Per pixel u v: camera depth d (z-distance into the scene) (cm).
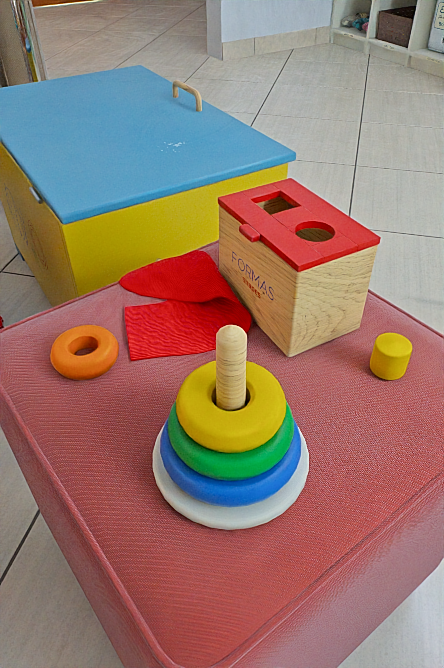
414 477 41.4
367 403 46.2
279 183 54.4
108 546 37.6
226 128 95.7
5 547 77.7
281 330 49.7
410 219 149.5
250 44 277.4
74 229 74.8
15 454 57.6
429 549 52.9
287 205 56.4
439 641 67.9
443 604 71.3
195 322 54.3
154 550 36.6
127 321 54.3
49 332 53.9
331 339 52.1
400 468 41.6
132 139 92.1
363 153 184.3
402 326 54.2
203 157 86.1
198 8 379.1
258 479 36.3
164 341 51.9
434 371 49.3
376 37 279.3
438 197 159.4
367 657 66.6
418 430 44.1
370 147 188.3
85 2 398.0
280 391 36.7
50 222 79.8
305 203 51.2
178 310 55.9
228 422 34.5
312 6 284.8
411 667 65.7
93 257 79.1
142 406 45.7
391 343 46.9
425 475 41.8
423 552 51.4
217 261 63.4
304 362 50.0
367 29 280.6
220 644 32.7
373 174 171.6
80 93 111.3
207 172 81.9
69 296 89.3
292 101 226.0
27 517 81.3
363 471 41.0
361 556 38.1
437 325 114.8
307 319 48.1
